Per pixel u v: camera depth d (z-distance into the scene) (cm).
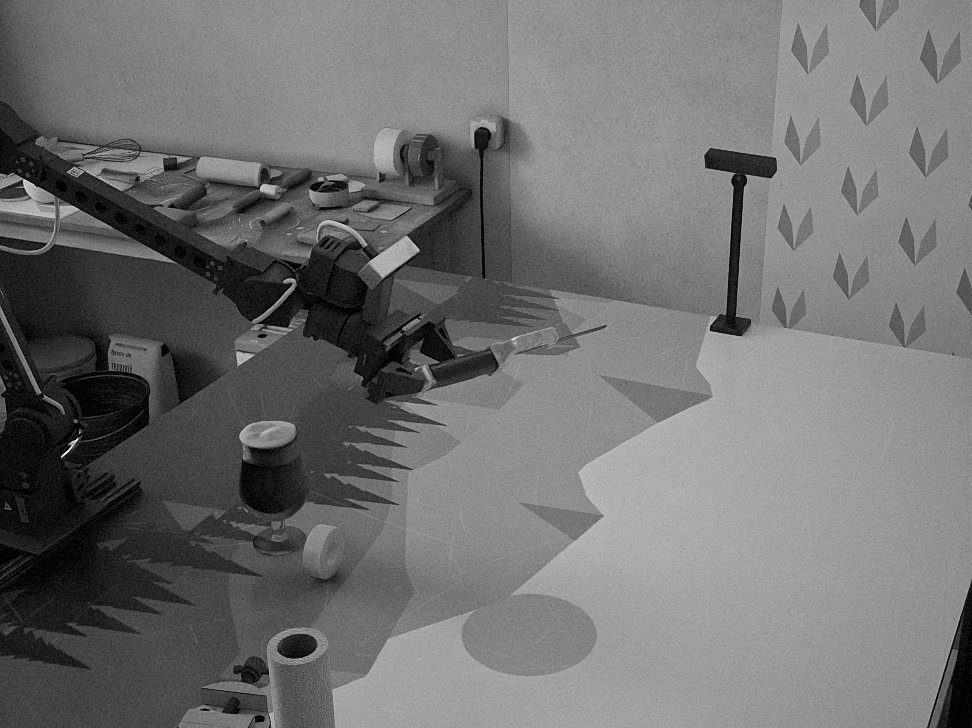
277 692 134.9
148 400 359.7
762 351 238.5
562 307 258.3
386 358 160.8
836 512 189.8
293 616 170.2
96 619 170.6
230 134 357.9
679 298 323.6
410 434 213.2
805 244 305.5
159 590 176.0
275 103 348.3
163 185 331.2
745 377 229.2
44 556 182.5
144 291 392.3
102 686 158.6
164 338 396.5
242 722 145.1
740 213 237.7
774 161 230.9
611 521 188.8
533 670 159.5
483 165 331.1
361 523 189.7
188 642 165.8
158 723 152.5
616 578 176.2
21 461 179.3
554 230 329.9
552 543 184.0
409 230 307.3
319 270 158.3
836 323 310.0
